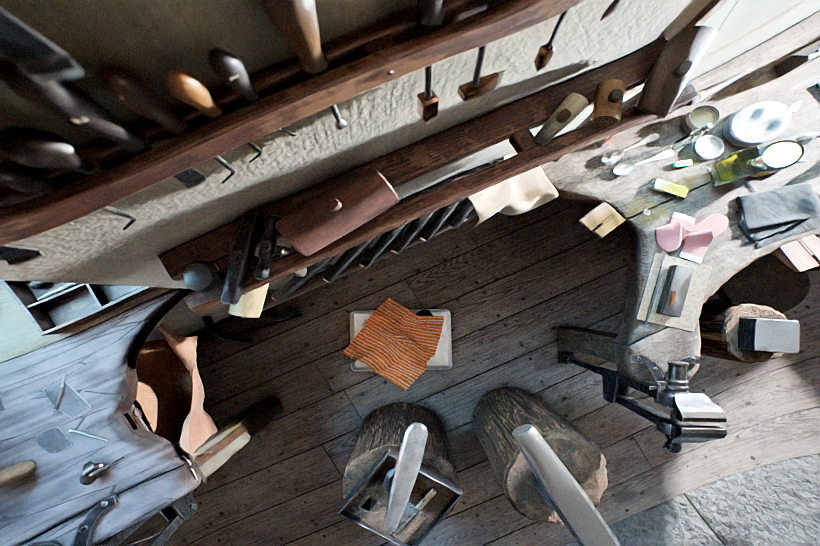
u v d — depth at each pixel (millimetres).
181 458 1138
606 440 1991
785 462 1993
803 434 1992
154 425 1269
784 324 1258
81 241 595
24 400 1114
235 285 758
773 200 1197
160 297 1123
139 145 387
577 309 2009
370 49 405
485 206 1166
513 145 820
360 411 1995
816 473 1990
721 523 1981
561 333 1962
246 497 1983
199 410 1373
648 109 766
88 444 1110
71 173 408
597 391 1998
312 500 1982
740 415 1994
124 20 312
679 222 1196
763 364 2002
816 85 1226
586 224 1220
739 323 1319
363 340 1999
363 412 1995
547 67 699
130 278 849
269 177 673
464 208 1149
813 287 2013
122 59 335
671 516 1981
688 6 736
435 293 2012
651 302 1202
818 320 2008
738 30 1029
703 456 1988
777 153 1154
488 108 782
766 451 1989
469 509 1982
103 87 322
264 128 429
